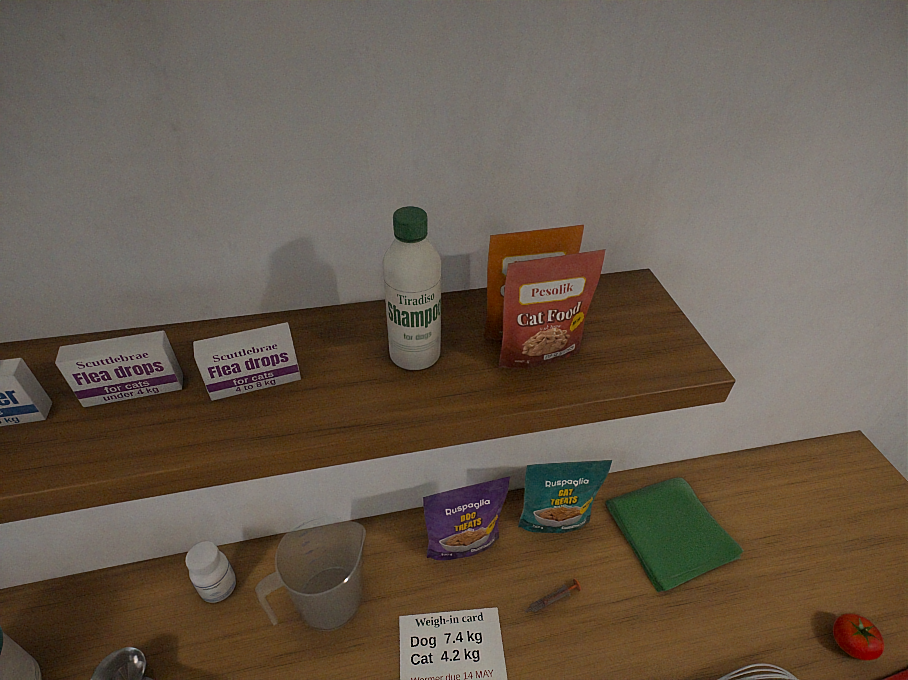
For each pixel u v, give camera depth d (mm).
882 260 842
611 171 642
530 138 594
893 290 894
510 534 982
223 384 559
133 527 877
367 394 579
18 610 879
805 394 1042
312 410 562
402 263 518
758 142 660
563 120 589
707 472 1085
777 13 566
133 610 880
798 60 604
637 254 732
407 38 507
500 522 997
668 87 591
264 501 907
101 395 554
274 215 589
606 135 611
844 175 720
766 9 561
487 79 545
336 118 539
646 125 614
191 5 459
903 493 1068
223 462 519
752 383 983
